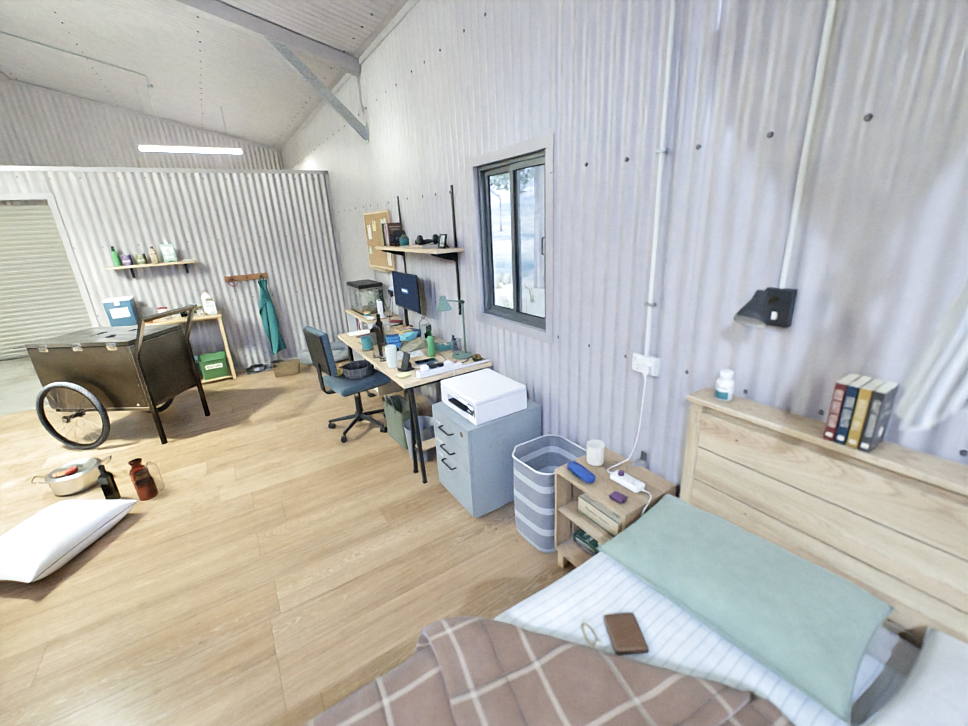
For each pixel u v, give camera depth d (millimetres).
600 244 1910
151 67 4690
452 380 2547
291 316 5586
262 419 3910
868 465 1141
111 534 2486
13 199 3991
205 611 1942
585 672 1012
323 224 5526
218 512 2631
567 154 1965
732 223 1406
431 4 2632
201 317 4698
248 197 5003
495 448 2372
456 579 2042
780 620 1052
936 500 1026
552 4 1842
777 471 1329
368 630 1808
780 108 1232
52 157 6226
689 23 1387
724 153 1386
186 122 6840
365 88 3827
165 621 1903
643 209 1683
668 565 1241
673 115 1512
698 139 1441
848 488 1176
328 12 3156
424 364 2896
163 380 3575
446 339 3511
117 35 4015
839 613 1070
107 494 2769
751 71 1270
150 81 5143
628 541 1356
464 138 2639
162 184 4559
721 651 1106
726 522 1385
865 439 1117
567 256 2110
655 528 1378
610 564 1384
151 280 4703
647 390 1860
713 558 1235
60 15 3788
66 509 2438
